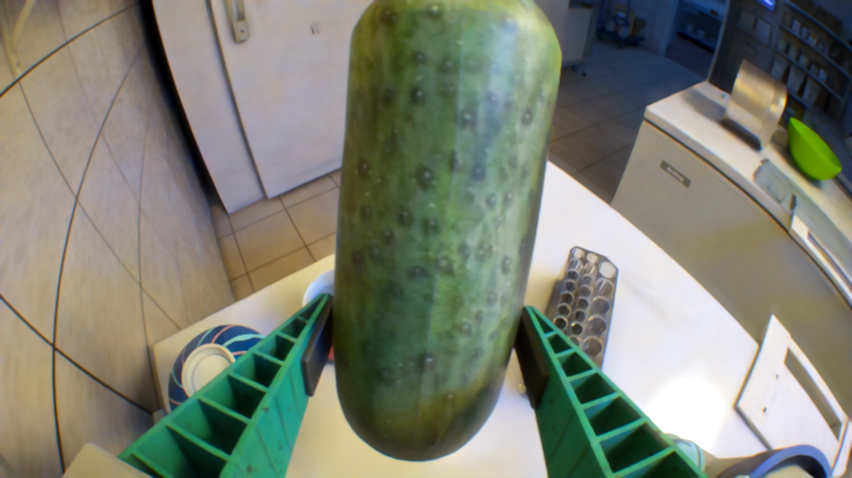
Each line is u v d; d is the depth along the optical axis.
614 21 3.775
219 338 0.251
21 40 0.172
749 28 2.450
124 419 0.247
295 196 1.831
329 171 1.922
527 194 0.078
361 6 1.405
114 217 0.453
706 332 0.337
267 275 1.483
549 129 0.080
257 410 0.056
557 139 2.174
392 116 0.070
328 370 0.338
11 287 0.146
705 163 0.666
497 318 0.080
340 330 0.088
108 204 0.441
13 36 0.143
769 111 0.546
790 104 2.265
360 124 0.076
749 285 0.637
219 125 1.438
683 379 0.302
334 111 1.704
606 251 0.434
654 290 0.387
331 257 0.438
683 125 0.695
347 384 0.088
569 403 0.064
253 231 1.665
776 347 0.290
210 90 1.308
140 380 0.329
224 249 1.588
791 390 0.240
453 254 0.072
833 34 1.191
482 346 0.080
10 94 0.166
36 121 0.232
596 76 3.020
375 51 0.069
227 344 0.246
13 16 0.139
